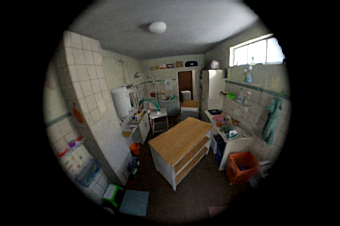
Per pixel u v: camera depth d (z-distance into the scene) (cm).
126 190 139.8
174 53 316.9
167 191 137.8
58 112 80.7
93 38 108.1
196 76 388.3
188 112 322.0
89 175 106.3
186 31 137.0
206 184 140.2
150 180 160.2
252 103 130.9
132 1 60.0
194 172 167.7
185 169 154.9
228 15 85.4
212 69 227.2
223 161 151.2
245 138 129.5
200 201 114.9
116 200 121.0
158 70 362.6
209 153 207.4
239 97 148.3
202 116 310.8
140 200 123.7
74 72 83.0
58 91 81.7
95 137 107.6
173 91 415.2
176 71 382.8
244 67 141.7
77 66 86.4
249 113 139.0
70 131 93.3
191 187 139.9
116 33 112.4
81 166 98.0
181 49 263.7
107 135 130.5
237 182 118.7
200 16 92.5
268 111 94.2
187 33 145.7
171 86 391.8
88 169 107.6
